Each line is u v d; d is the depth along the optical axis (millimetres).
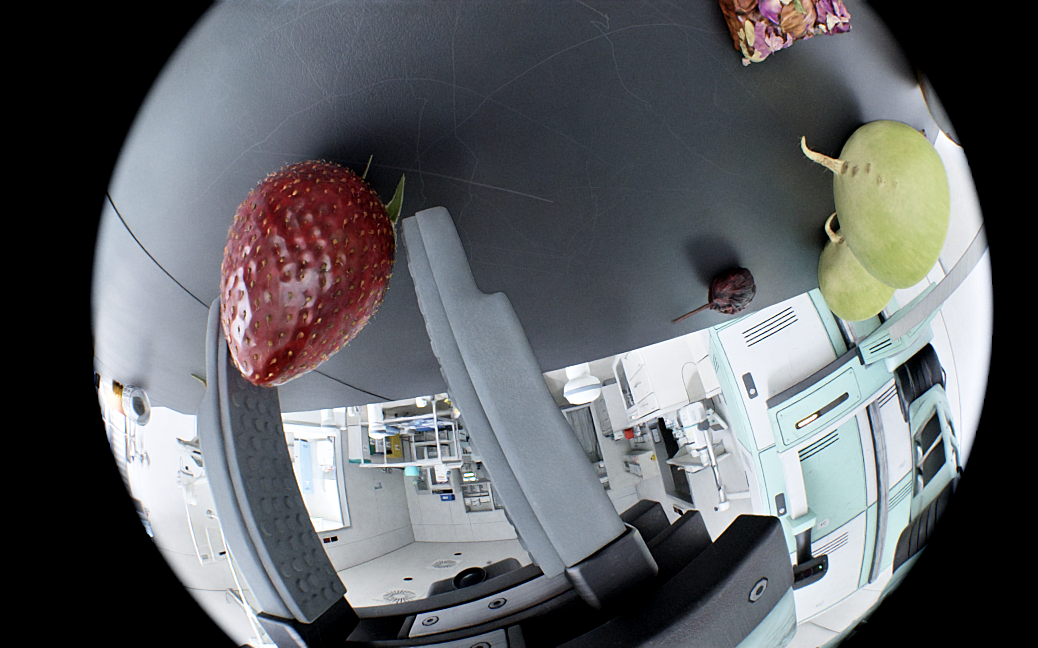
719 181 81
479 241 88
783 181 81
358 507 3908
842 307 116
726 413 1828
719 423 1806
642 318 175
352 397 207
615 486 5005
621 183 78
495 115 53
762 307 236
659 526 52
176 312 54
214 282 58
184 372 98
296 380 153
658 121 59
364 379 172
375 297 51
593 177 74
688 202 89
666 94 52
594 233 96
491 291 114
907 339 151
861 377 288
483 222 81
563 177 73
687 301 168
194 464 970
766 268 152
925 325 120
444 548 4622
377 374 168
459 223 79
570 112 55
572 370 383
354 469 4332
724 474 1852
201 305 62
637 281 132
